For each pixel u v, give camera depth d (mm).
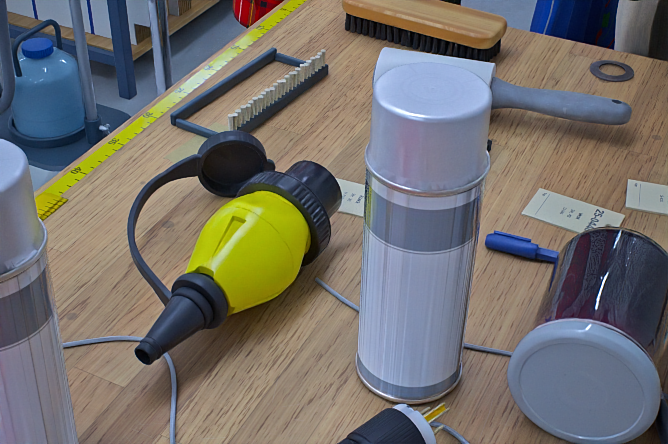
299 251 645
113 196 765
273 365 621
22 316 457
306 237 654
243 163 762
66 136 2118
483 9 3176
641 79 934
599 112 821
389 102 487
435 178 495
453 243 523
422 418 540
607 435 559
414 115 478
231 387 605
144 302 667
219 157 754
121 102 2658
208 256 618
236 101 887
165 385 605
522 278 694
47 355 482
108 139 832
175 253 710
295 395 601
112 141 829
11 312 451
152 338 582
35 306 462
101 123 2119
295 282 686
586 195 777
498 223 746
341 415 588
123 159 807
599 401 548
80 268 694
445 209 507
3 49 1962
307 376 614
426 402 594
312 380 611
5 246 436
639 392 533
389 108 484
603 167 810
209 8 3147
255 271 620
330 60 954
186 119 860
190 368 617
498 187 784
